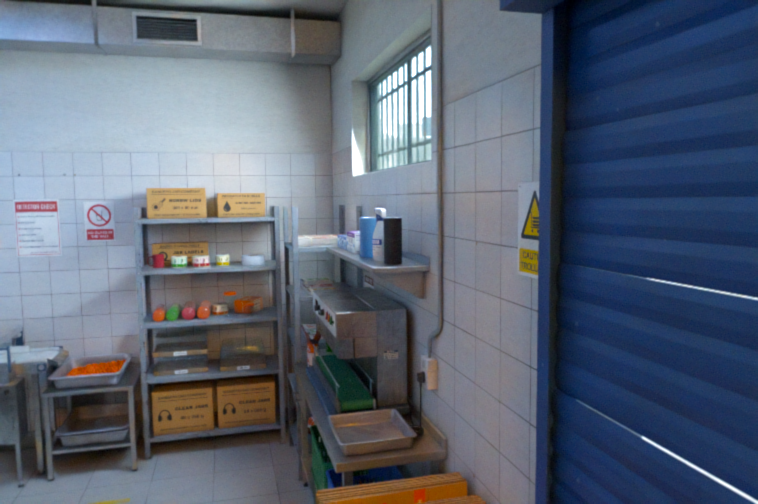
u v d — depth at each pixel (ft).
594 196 4.535
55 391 12.763
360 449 7.892
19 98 13.840
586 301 4.635
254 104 15.194
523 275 5.805
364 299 10.108
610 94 4.332
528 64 5.604
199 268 13.884
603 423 4.418
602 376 4.466
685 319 3.617
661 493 3.856
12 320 14.204
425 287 8.703
